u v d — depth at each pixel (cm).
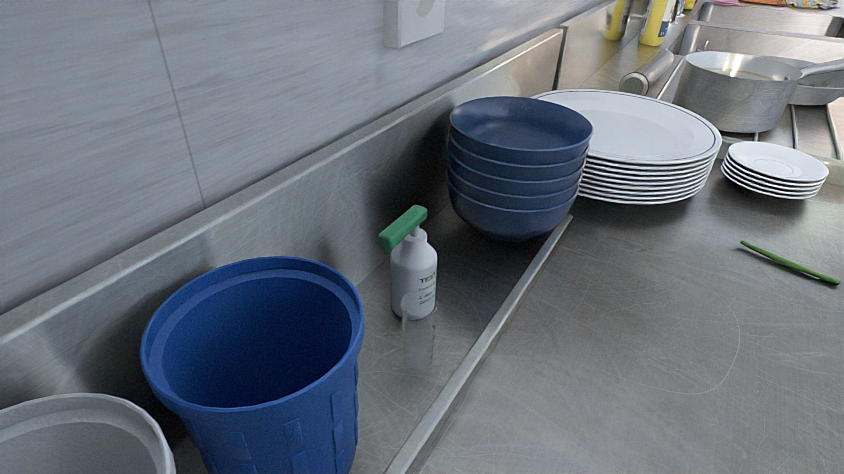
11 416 21.4
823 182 63.7
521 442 34.8
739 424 36.6
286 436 24.3
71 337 24.7
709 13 208.0
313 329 33.0
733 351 42.6
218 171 33.2
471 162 47.9
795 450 34.9
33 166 23.6
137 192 28.6
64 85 23.6
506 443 34.7
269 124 35.8
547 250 50.6
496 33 65.5
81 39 23.6
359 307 27.2
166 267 28.3
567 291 48.6
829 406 38.2
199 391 30.0
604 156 57.1
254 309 31.9
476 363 38.1
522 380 39.4
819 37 153.6
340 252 43.9
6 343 22.2
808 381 40.1
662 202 59.7
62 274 26.4
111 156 26.6
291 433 24.3
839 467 34.0
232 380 33.2
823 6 201.5
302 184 36.3
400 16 42.6
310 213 38.3
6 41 21.1
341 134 43.6
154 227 30.4
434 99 50.3
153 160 28.8
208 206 33.4
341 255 44.2
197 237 29.5
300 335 33.7
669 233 57.9
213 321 30.2
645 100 75.1
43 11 21.9
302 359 35.0
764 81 77.8
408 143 48.2
